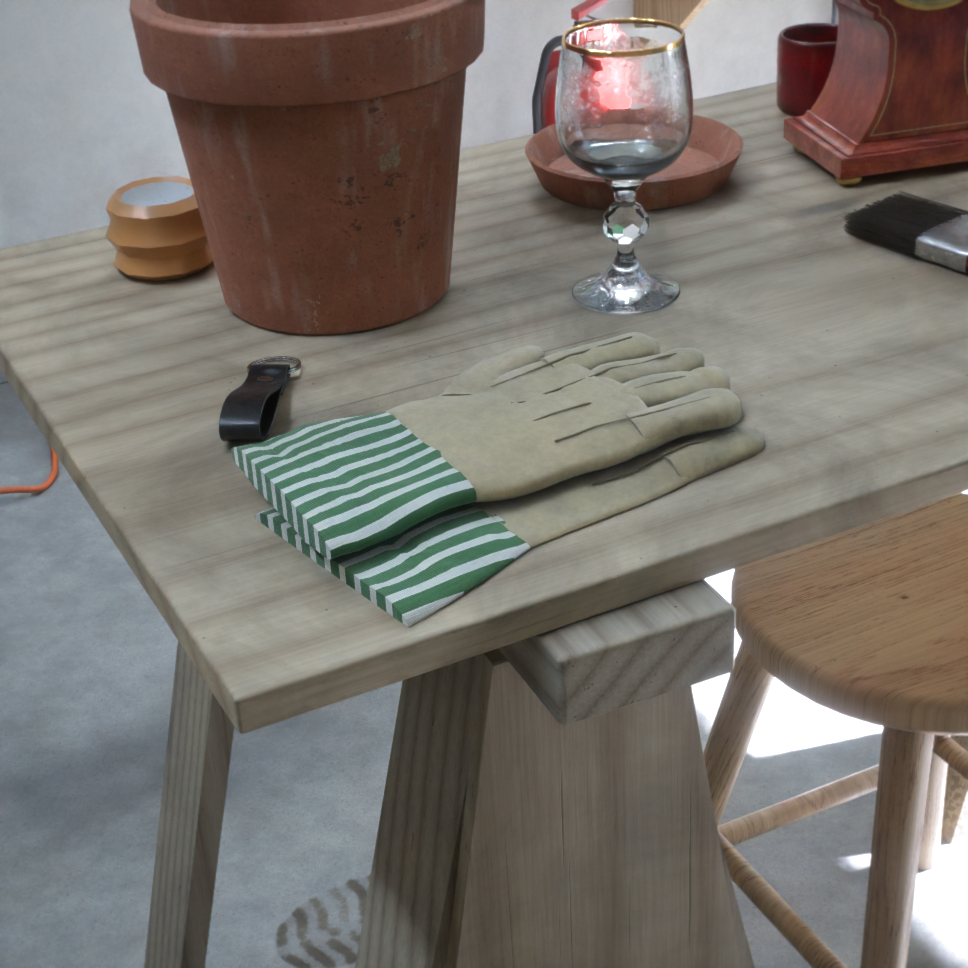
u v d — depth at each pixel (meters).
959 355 0.956
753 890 1.392
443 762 0.897
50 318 1.062
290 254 0.987
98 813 1.807
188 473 0.884
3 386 2.703
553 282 1.071
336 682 0.735
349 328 1.016
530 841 0.891
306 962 1.609
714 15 3.000
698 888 0.959
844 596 1.283
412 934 0.941
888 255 1.082
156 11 0.948
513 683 0.840
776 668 1.230
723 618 0.789
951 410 0.902
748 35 3.048
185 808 1.324
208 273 1.111
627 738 0.887
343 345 1.007
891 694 1.175
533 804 0.880
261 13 1.065
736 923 1.005
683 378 0.895
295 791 1.822
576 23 2.644
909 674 1.193
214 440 0.913
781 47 1.304
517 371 0.910
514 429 0.853
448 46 0.944
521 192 1.210
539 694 0.794
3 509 2.369
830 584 1.297
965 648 1.219
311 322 1.013
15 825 1.797
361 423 0.868
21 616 2.137
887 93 1.166
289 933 1.643
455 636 0.754
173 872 1.360
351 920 1.654
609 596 0.785
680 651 0.787
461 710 0.875
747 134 1.292
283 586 0.788
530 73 2.891
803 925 1.352
